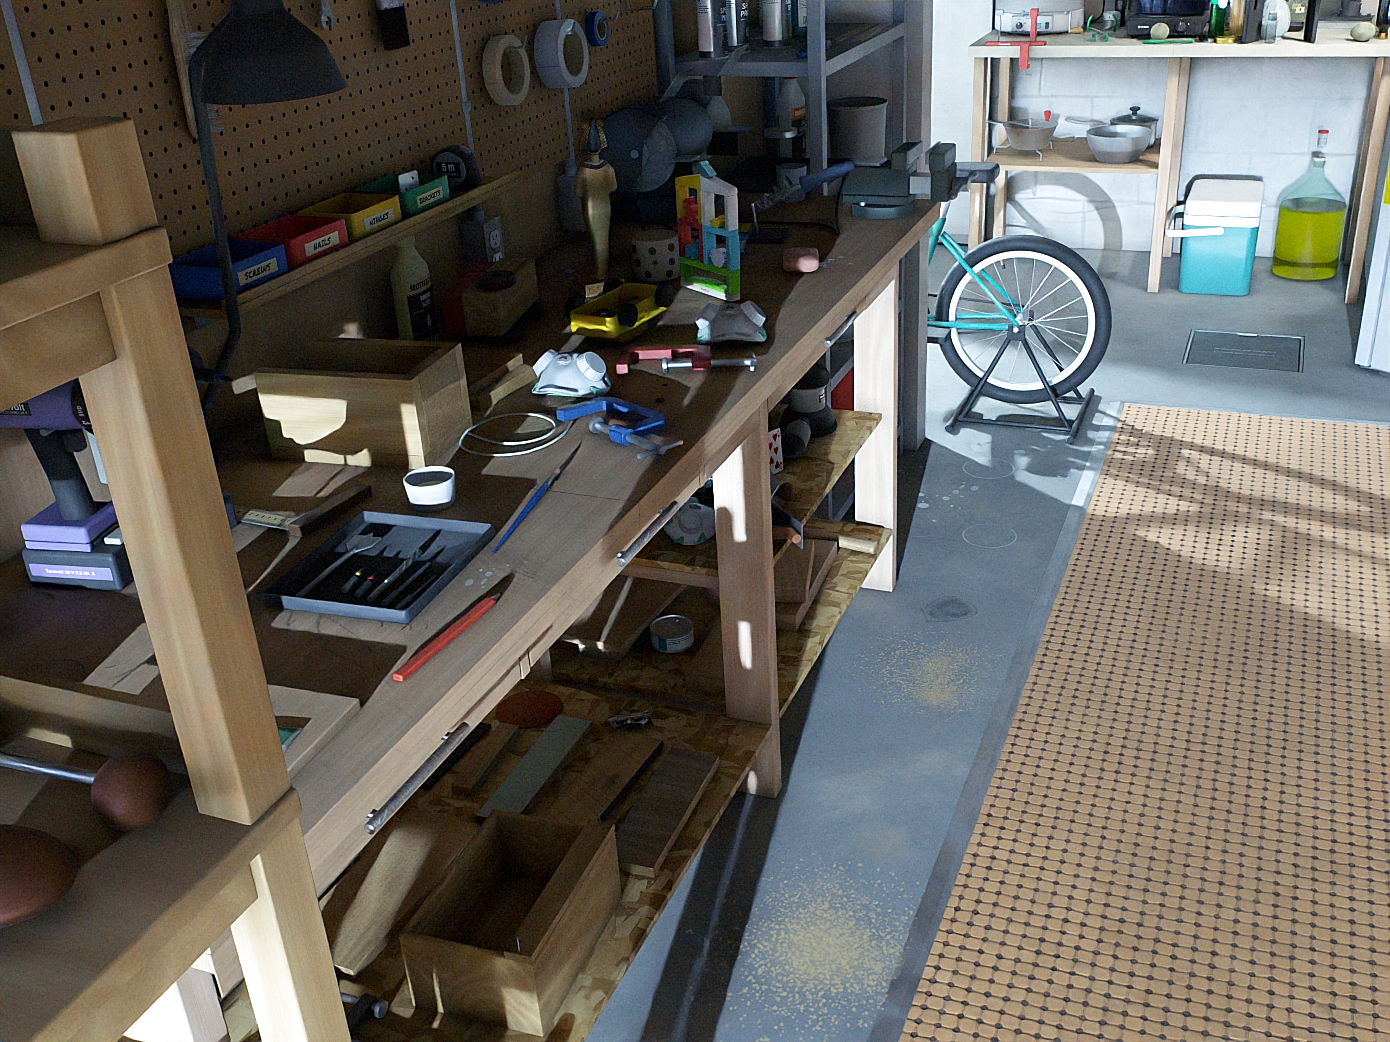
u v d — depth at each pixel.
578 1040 1.821
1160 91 5.274
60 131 0.602
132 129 0.628
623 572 2.473
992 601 3.117
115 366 0.650
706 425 1.785
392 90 2.062
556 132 2.537
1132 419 3.996
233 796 0.762
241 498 1.661
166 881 0.729
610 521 1.546
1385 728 2.596
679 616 2.737
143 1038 1.129
